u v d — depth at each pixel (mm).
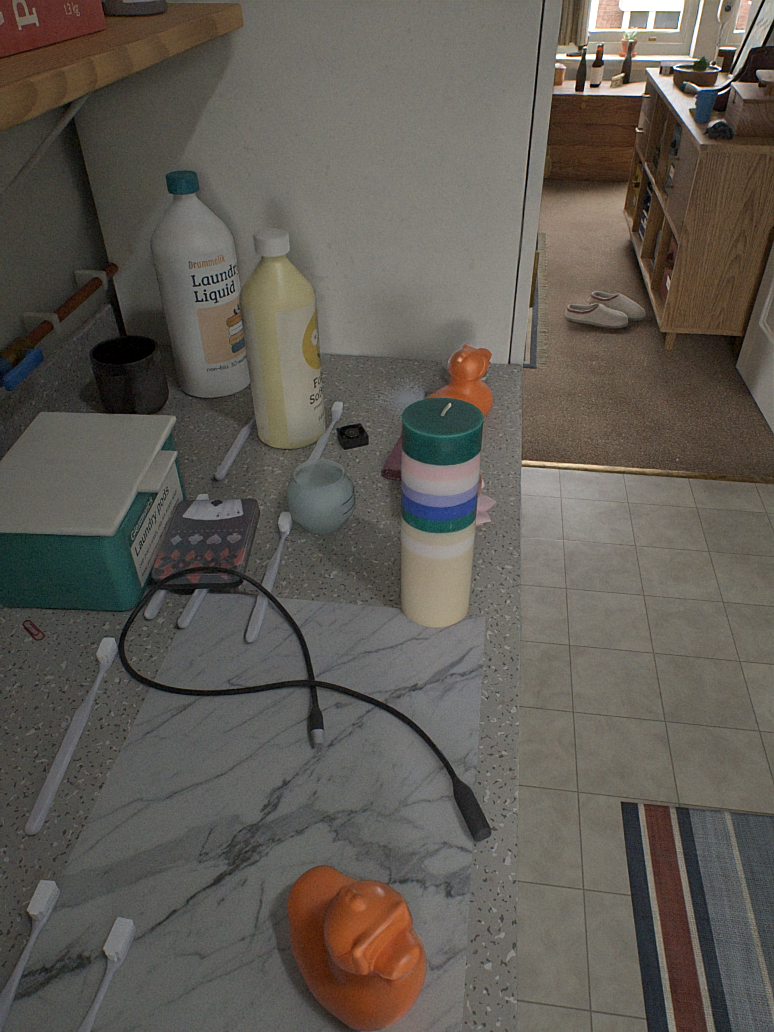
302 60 899
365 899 420
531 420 2686
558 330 3249
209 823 550
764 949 1324
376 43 878
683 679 1788
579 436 2604
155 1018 454
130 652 679
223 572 709
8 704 636
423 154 945
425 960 454
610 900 1394
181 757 593
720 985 1280
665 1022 1238
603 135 4810
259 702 633
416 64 886
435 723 616
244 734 609
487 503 792
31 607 720
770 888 1405
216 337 973
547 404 2771
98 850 535
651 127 3545
